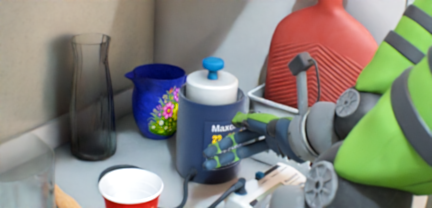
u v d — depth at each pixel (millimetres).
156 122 1043
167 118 1043
